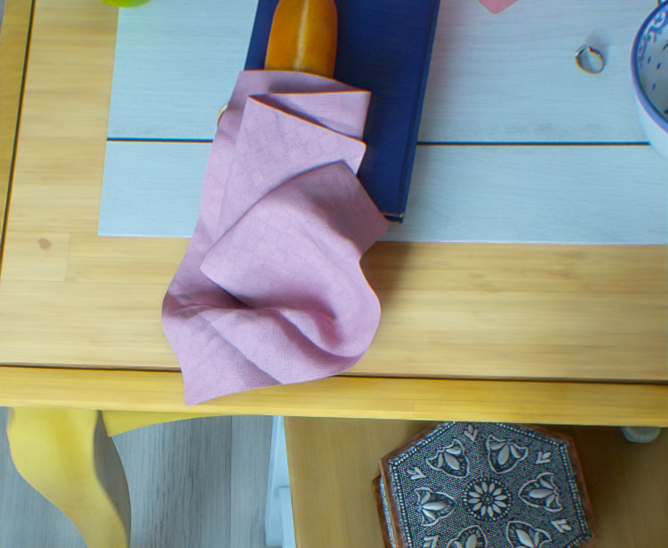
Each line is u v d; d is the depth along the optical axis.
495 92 0.829
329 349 0.740
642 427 1.015
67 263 0.793
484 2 0.853
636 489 1.021
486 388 0.744
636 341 0.748
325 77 0.751
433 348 0.754
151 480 1.540
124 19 0.873
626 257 0.773
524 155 0.807
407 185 0.756
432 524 0.954
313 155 0.741
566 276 0.770
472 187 0.799
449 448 0.980
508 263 0.776
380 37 0.801
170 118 0.835
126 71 0.854
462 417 0.746
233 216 0.764
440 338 0.756
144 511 1.523
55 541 1.513
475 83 0.833
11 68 0.866
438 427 0.988
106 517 1.069
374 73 0.790
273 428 1.197
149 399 0.757
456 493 0.964
